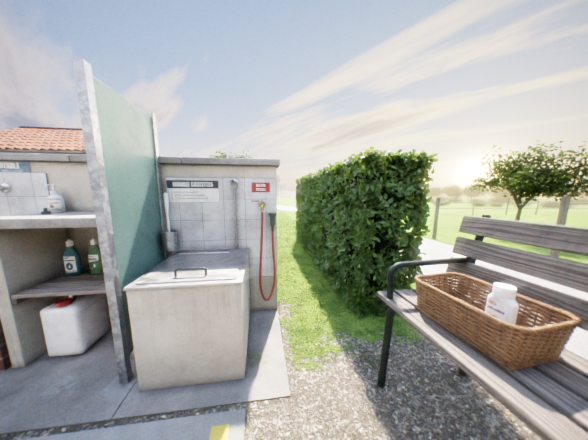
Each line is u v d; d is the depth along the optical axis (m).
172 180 1.328
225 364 0.957
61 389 0.930
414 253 1.474
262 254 1.488
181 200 1.354
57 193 1.207
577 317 0.535
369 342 1.234
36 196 1.242
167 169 1.322
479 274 0.845
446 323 0.683
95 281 1.148
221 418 0.810
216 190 1.374
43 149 5.691
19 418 0.810
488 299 0.630
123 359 0.939
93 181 0.811
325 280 2.124
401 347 1.194
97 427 0.783
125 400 0.881
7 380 0.975
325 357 1.120
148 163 1.190
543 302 0.652
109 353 1.141
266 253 1.491
